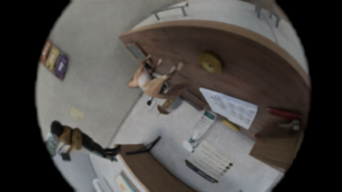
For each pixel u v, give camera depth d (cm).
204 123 42.9
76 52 22.5
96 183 31.8
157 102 70.3
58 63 12.6
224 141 41.2
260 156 13.0
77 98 33.0
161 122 61.8
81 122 38.7
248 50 7.2
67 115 26.7
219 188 25.5
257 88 10.4
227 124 36.7
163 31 15.0
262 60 6.3
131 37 26.3
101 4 16.5
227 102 19.3
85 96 38.2
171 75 21.8
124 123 74.4
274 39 5.5
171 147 51.3
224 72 14.6
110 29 32.7
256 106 13.1
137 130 66.0
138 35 22.2
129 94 68.9
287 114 5.0
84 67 31.3
